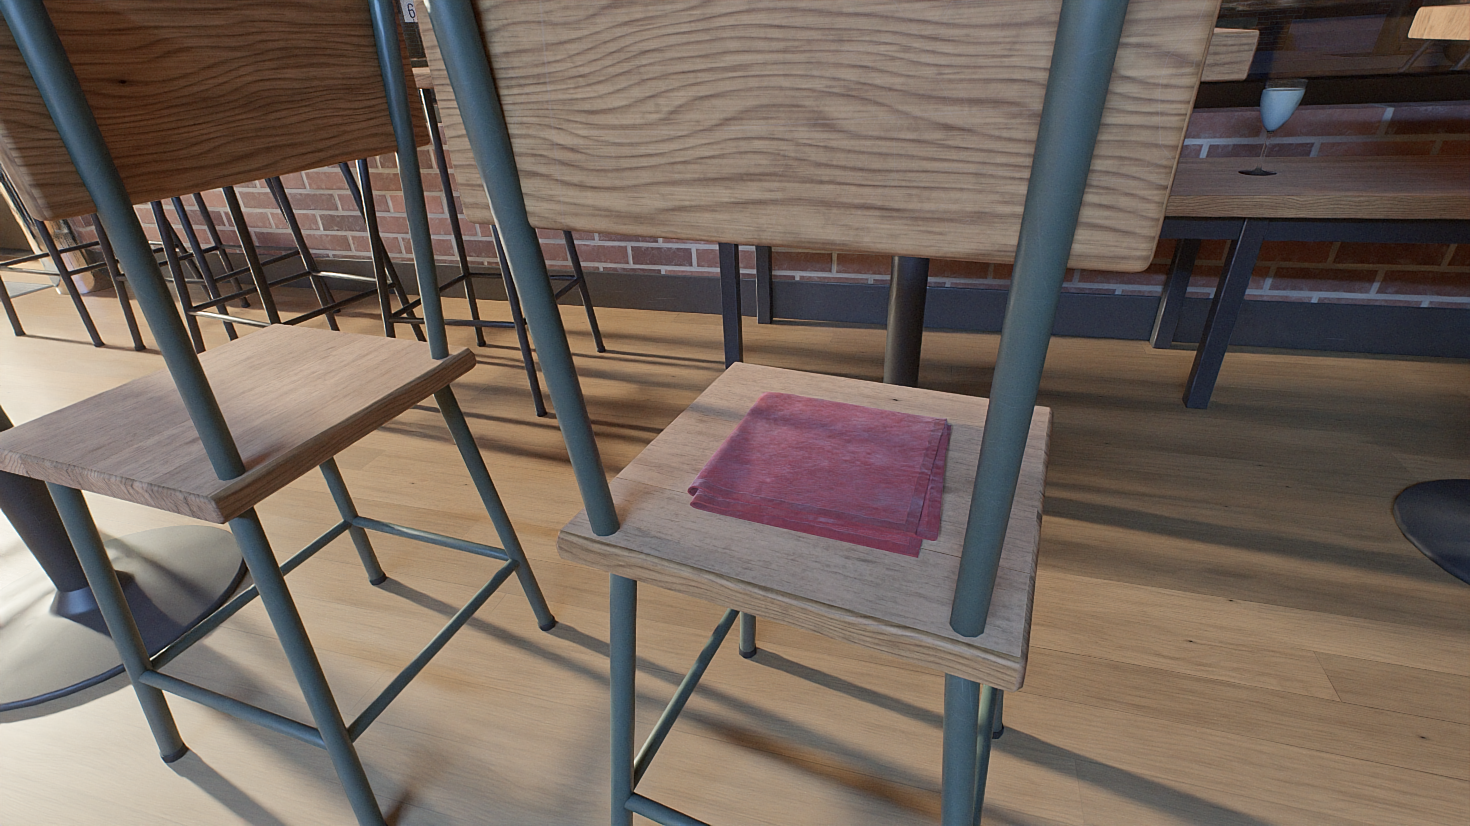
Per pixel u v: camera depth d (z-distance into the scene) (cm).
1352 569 106.7
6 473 96.8
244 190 245.1
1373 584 103.8
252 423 66.6
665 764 83.1
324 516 130.7
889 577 44.1
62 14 43.0
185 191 50.5
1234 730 83.9
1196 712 86.2
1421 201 121.3
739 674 94.1
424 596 110.4
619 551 47.9
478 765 84.1
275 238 251.7
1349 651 93.4
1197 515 119.5
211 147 51.6
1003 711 87.4
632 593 53.6
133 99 46.8
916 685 91.3
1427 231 125.8
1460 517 113.0
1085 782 79.0
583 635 101.6
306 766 85.2
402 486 138.4
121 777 85.3
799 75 27.8
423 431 157.9
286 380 75.0
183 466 60.2
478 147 34.2
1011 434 31.1
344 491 102.3
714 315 214.7
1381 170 140.0
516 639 101.5
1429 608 99.4
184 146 50.0
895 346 116.6
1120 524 118.2
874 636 41.2
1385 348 169.3
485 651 99.8
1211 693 88.5
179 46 48.9
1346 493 123.1
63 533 103.4
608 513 48.2
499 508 90.9
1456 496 118.2
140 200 48.0
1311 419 145.2
